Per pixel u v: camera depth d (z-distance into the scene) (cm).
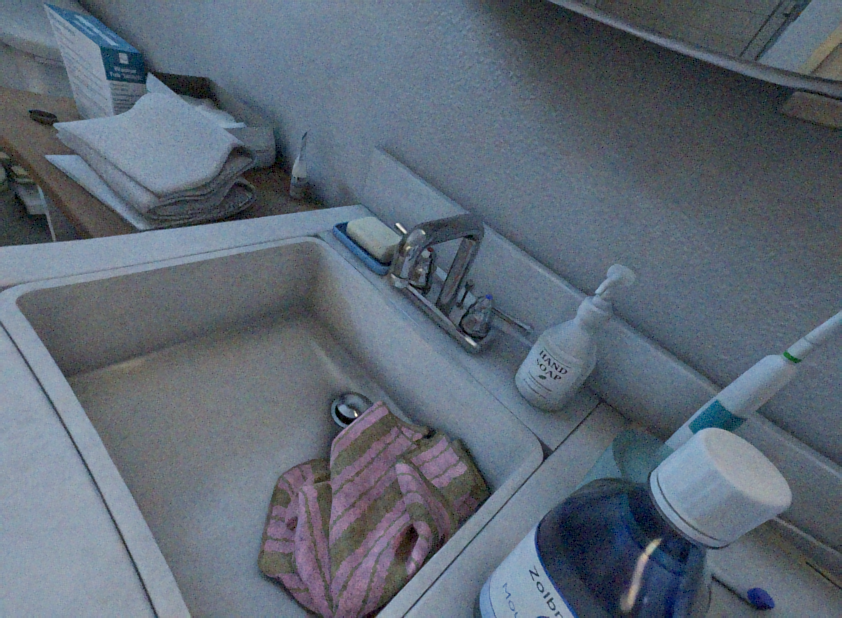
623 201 48.9
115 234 59.2
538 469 43.8
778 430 44.6
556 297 55.0
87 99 75.4
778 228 41.2
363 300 58.6
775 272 42.2
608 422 52.1
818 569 45.5
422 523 42.4
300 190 80.0
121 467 44.7
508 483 41.4
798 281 41.4
